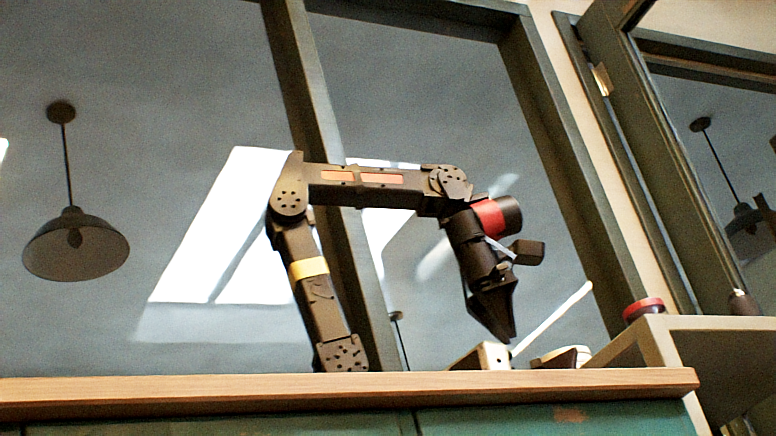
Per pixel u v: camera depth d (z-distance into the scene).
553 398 1.354
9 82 3.632
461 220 1.606
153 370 5.709
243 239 4.832
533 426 1.320
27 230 4.370
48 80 3.670
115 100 3.839
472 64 4.171
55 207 4.286
